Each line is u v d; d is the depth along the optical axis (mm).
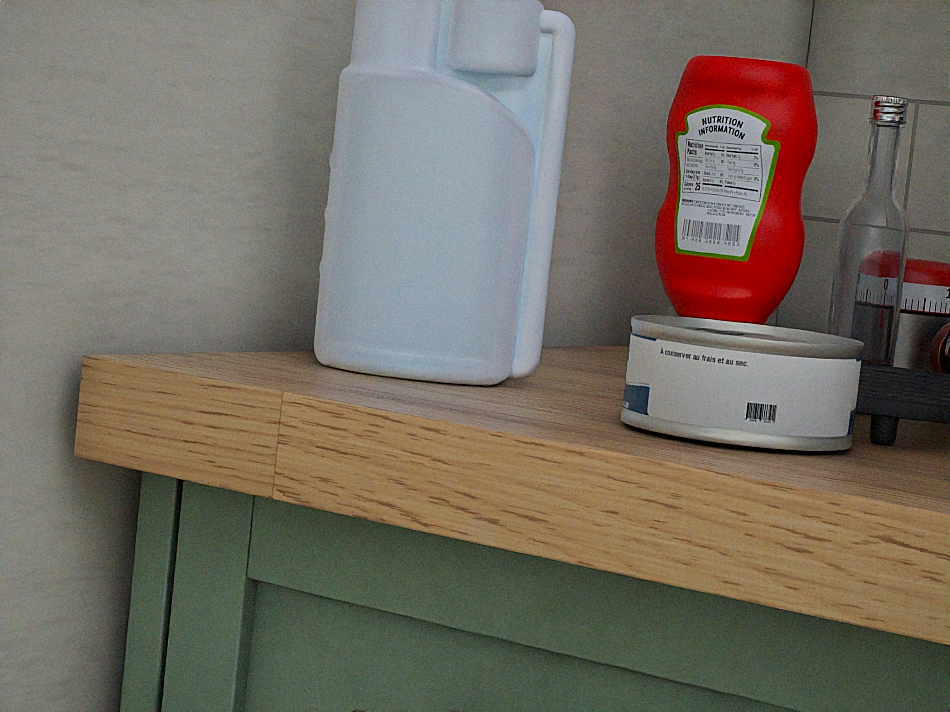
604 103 1234
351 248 954
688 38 1299
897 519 727
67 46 900
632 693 835
